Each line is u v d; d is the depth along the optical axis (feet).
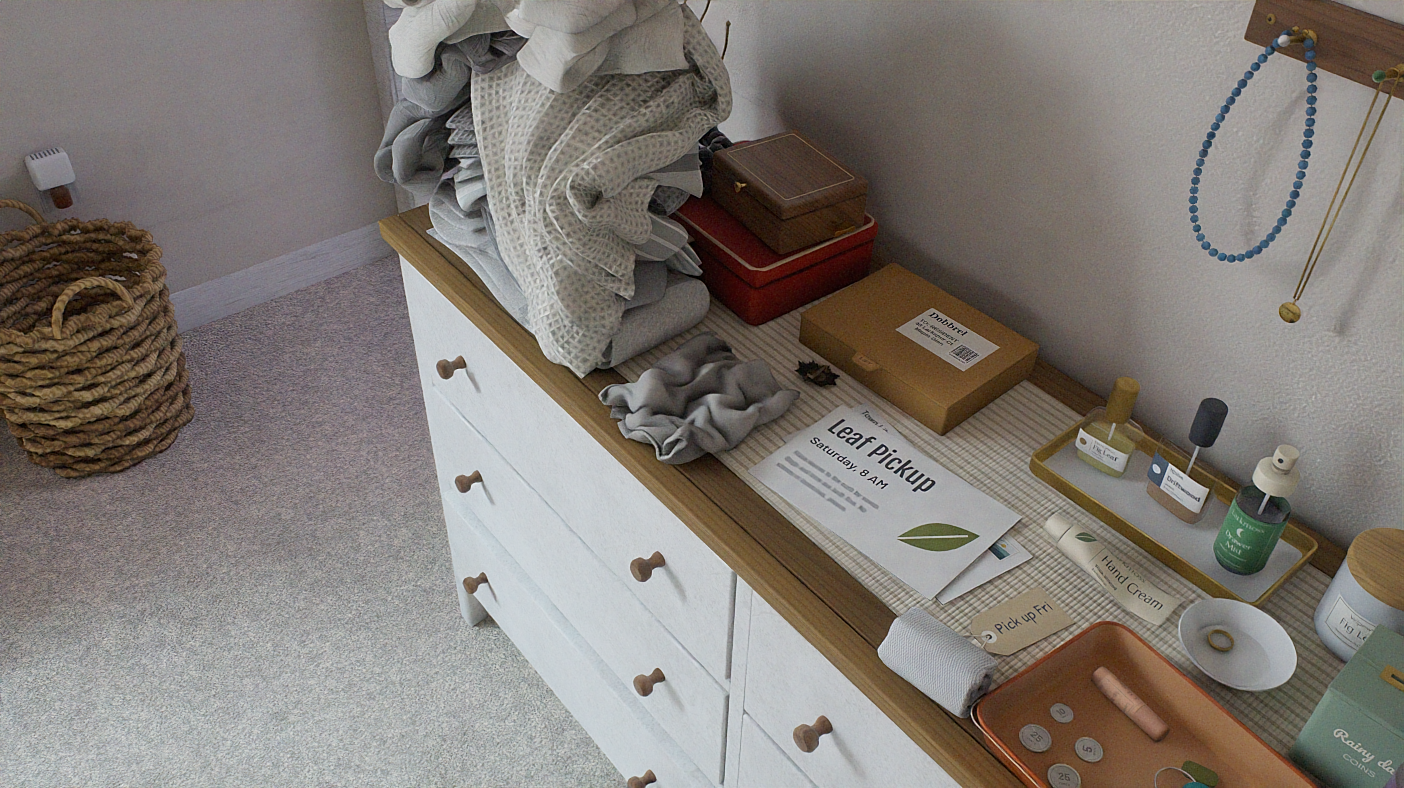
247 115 7.717
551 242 3.564
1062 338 4.071
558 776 5.611
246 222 8.118
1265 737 2.940
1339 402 3.332
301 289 8.616
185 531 6.768
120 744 5.696
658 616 4.143
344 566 6.590
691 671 4.070
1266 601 3.249
